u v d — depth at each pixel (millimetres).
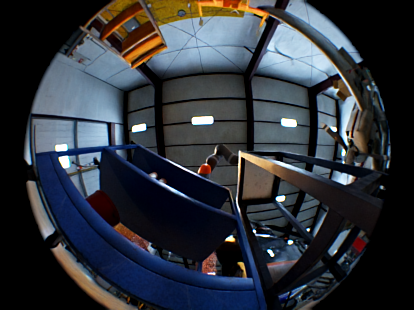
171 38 2558
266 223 8121
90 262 55
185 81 5881
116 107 5471
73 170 2592
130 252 130
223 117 6327
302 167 6682
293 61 3157
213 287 122
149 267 122
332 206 80
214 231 451
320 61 2170
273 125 6189
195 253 493
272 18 1191
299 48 2137
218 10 1350
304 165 6634
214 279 143
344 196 62
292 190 7225
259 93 5736
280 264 1049
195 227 454
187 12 1392
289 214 523
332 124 5441
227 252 1601
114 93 4953
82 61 1469
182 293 93
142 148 767
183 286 109
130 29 1400
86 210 135
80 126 2934
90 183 3600
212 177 7290
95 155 4105
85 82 2492
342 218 56
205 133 6617
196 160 7078
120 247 126
